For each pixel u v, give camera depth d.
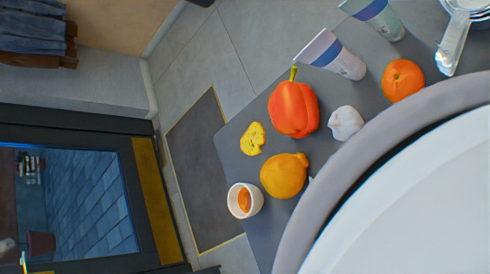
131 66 2.458
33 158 1.680
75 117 1.999
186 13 2.250
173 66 2.303
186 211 2.040
